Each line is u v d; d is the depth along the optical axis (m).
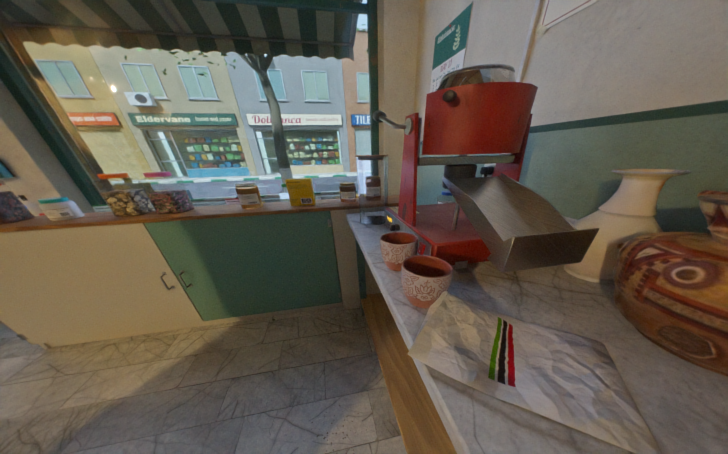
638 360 0.286
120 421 0.819
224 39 2.432
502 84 0.404
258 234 1.038
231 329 1.245
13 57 1.201
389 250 0.480
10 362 1.072
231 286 1.148
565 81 0.584
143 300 1.091
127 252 0.963
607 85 0.504
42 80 1.327
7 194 0.881
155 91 9.139
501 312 0.377
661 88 0.428
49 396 0.912
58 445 0.754
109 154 9.946
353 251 1.186
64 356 1.098
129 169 10.364
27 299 0.980
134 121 9.425
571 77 0.570
